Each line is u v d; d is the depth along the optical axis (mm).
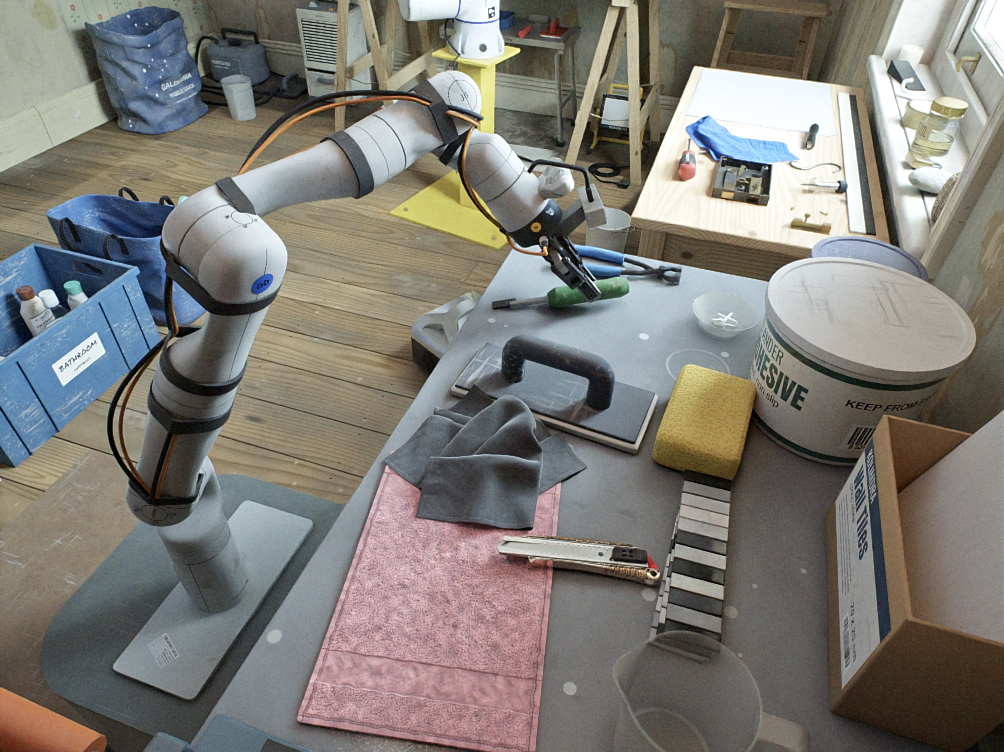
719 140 1429
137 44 3065
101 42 3046
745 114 1586
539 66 3505
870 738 552
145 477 872
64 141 3212
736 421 749
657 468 762
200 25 3867
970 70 1455
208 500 1010
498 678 575
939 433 607
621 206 2892
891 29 1686
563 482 743
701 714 562
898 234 1188
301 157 722
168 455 816
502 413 756
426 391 846
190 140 3267
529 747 535
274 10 3774
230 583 1089
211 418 812
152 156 3122
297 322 2218
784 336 716
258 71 3809
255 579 1162
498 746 534
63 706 1294
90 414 1878
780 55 3126
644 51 3300
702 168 1361
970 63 1475
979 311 823
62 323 1745
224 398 800
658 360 905
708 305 1004
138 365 787
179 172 3007
